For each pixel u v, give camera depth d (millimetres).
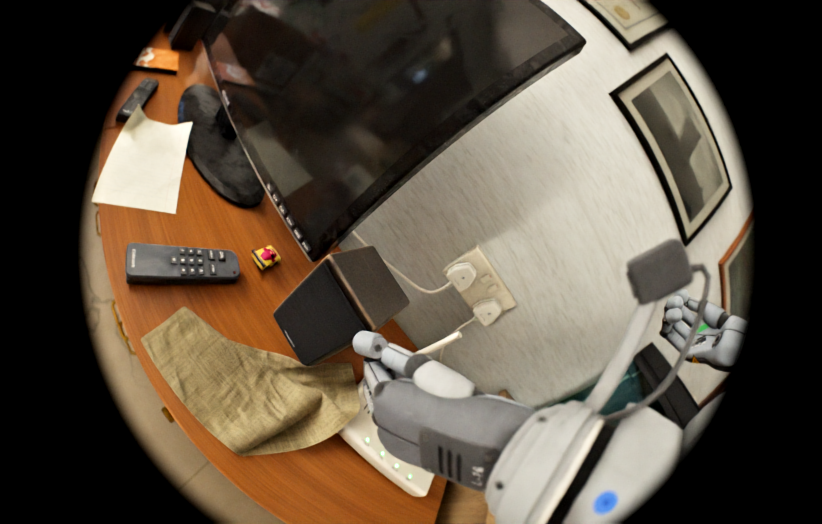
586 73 333
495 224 473
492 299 464
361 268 259
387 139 237
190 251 204
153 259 156
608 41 284
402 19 194
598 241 416
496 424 78
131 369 282
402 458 99
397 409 102
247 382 199
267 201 390
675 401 205
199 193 266
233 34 256
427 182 491
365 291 242
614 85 318
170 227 204
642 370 335
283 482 150
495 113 417
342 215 273
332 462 210
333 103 242
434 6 180
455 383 106
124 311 111
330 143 255
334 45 222
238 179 332
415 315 574
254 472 136
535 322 495
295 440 196
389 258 557
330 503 164
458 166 466
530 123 403
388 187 250
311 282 235
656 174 335
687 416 156
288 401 216
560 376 506
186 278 189
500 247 481
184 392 132
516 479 51
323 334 239
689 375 367
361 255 274
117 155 132
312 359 254
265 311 279
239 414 167
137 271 133
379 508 195
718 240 285
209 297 218
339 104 240
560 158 403
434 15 184
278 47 241
